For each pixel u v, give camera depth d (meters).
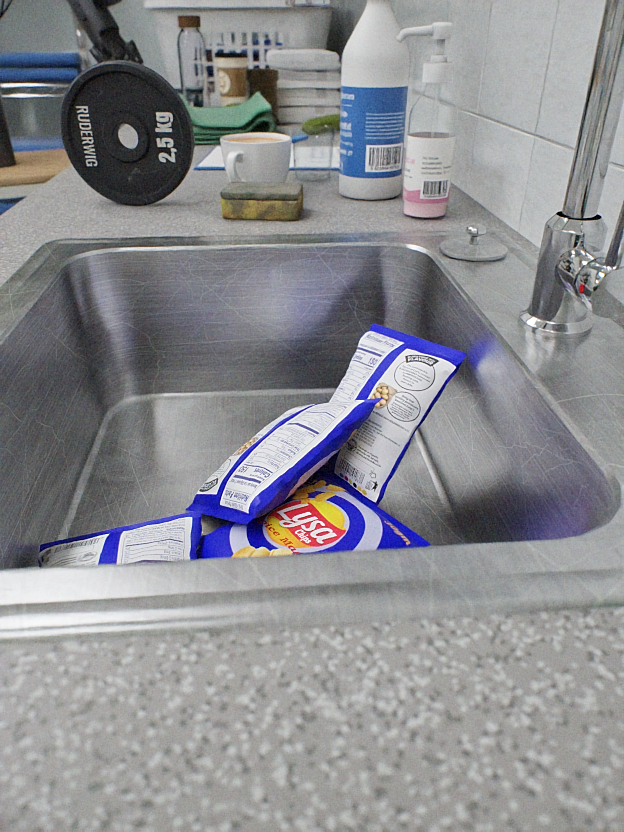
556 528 0.371
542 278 0.452
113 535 0.471
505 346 0.452
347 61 0.773
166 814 0.181
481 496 0.489
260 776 0.191
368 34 0.752
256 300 0.688
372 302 0.699
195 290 0.677
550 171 0.627
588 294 0.395
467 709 0.210
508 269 0.591
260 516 0.466
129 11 2.076
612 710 0.209
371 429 0.540
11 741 0.200
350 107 0.793
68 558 0.452
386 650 0.230
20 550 0.454
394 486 0.588
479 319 0.500
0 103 1.444
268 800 0.185
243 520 0.461
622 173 0.503
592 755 0.196
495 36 0.754
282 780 0.190
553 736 0.201
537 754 0.196
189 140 0.771
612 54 0.376
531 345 0.448
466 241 0.642
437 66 0.679
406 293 0.681
